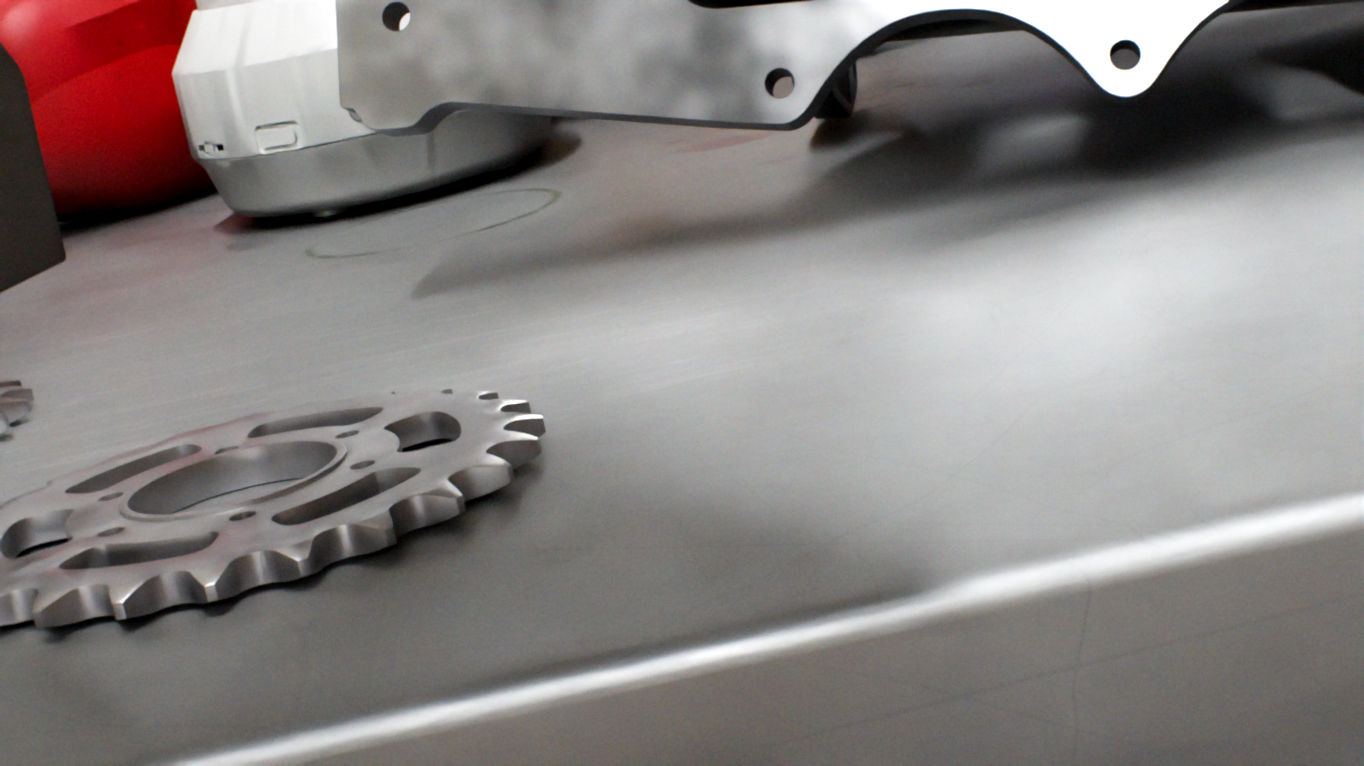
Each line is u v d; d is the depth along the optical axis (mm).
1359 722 187
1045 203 331
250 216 488
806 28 337
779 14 338
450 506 228
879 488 212
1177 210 307
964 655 184
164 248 488
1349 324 234
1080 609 184
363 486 240
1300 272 260
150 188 552
